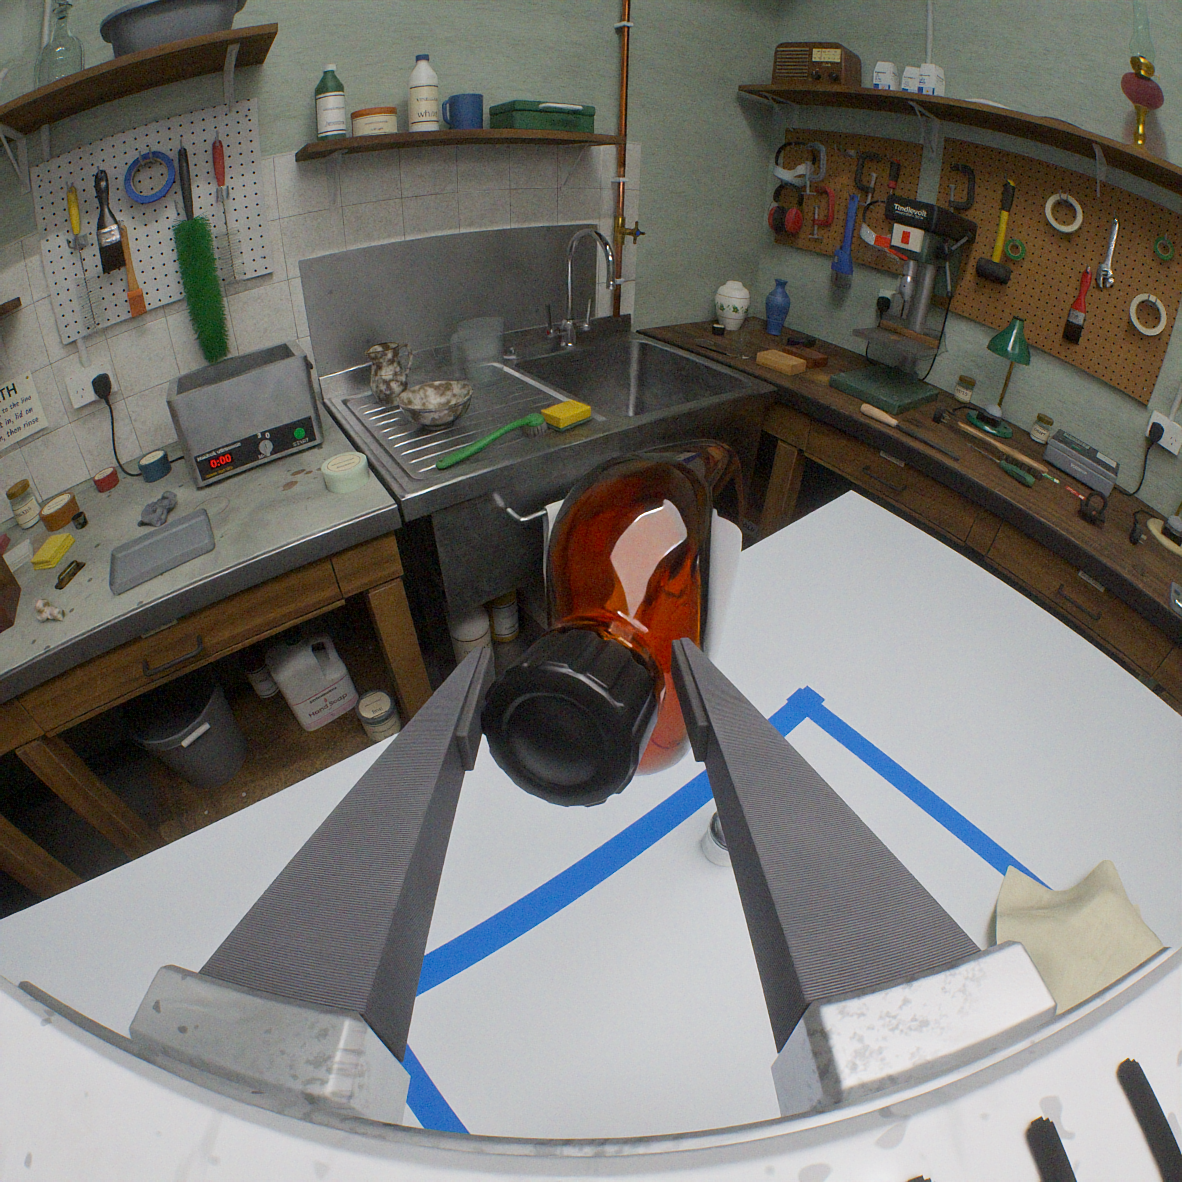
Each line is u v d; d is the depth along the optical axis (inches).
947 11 30.96
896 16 36.20
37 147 18.83
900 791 21.14
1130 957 10.27
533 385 51.37
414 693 46.00
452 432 43.08
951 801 20.47
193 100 25.78
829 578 32.54
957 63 34.98
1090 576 32.94
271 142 32.48
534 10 35.86
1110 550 32.90
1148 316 32.66
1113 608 32.26
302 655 48.32
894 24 37.20
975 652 27.53
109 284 30.09
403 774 3.15
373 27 30.07
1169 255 26.86
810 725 24.19
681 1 41.38
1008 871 17.33
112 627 25.27
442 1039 13.84
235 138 29.81
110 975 12.69
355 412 47.06
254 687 53.43
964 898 16.87
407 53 33.48
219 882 17.09
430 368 54.62
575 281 59.01
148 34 16.21
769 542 35.28
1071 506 38.01
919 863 18.41
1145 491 40.60
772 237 69.87
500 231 50.31
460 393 44.96
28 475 32.93
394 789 3.01
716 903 17.95
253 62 26.03
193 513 32.41
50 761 25.99
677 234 63.11
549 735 3.81
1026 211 39.09
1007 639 28.28
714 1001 15.07
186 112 26.11
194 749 41.47
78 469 36.44
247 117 29.22
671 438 47.63
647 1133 11.49
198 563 29.37
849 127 51.25
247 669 51.37
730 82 52.13
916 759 22.37
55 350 29.90
